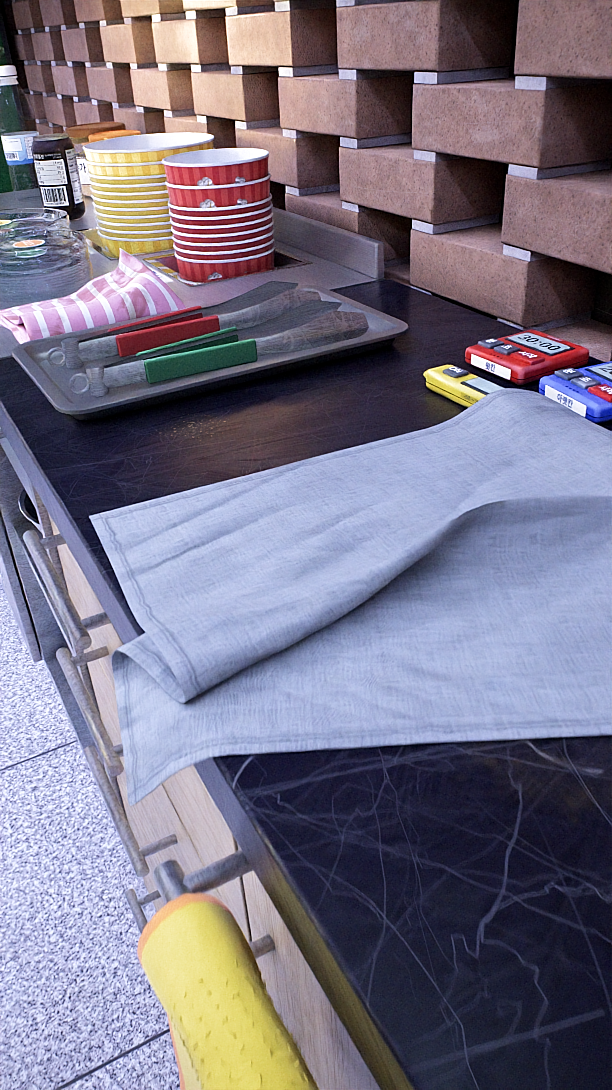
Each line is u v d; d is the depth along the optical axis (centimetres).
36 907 129.2
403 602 41.7
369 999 25.1
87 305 81.1
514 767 32.5
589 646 38.1
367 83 88.7
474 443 56.3
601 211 64.6
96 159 108.2
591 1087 22.7
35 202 147.8
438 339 75.0
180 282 96.1
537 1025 24.2
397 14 78.8
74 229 125.4
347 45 87.4
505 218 74.2
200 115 125.9
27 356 71.4
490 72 79.3
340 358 72.1
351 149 92.8
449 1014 24.6
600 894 27.7
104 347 72.3
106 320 80.7
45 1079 107.5
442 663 37.7
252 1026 31.3
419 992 25.2
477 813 30.8
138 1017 113.9
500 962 25.9
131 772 37.1
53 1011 115.1
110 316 80.9
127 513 50.8
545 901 27.6
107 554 47.0
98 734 66.8
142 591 43.7
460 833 30.1
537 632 39.2
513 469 53.0
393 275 97.7
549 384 61.2
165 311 83.4
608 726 33.9
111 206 110.5
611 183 67.1
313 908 27.8
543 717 34.5
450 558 44.6
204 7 113.4
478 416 58.2
